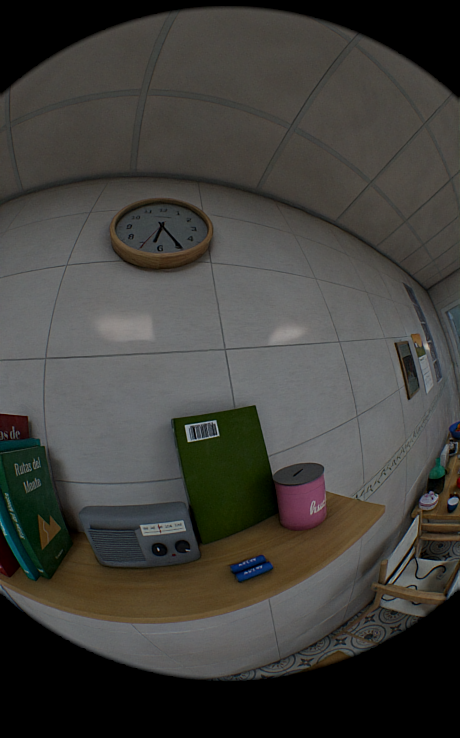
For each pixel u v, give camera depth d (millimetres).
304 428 415
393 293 983
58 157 308
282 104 315
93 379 307
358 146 437
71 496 205
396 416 567
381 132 308
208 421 321
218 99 299
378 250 1210
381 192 672
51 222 371
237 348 432
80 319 333
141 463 285
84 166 416
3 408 200
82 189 457
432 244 1016
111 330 351
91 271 375
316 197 792
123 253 394
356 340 605
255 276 532
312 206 855
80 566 86
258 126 426
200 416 319
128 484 260
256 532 227
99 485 239
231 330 443
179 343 392
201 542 208
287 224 734
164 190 571
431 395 810
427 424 684
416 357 831
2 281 264
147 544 152
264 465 321
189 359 387
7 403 208
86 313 342
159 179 596
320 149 507
